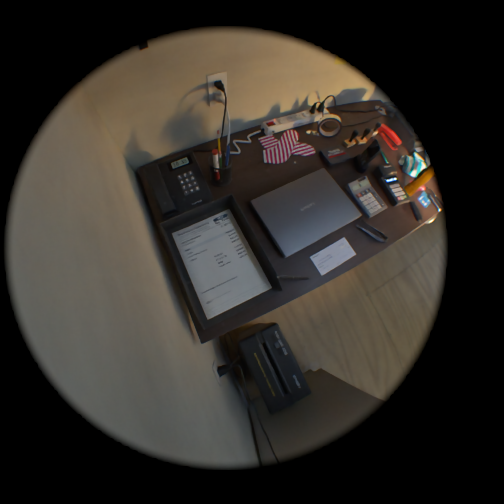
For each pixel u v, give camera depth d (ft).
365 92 2.772
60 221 0.626
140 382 0.689
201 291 1.915
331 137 2.549
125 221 1.367
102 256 0.842
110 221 1.093
